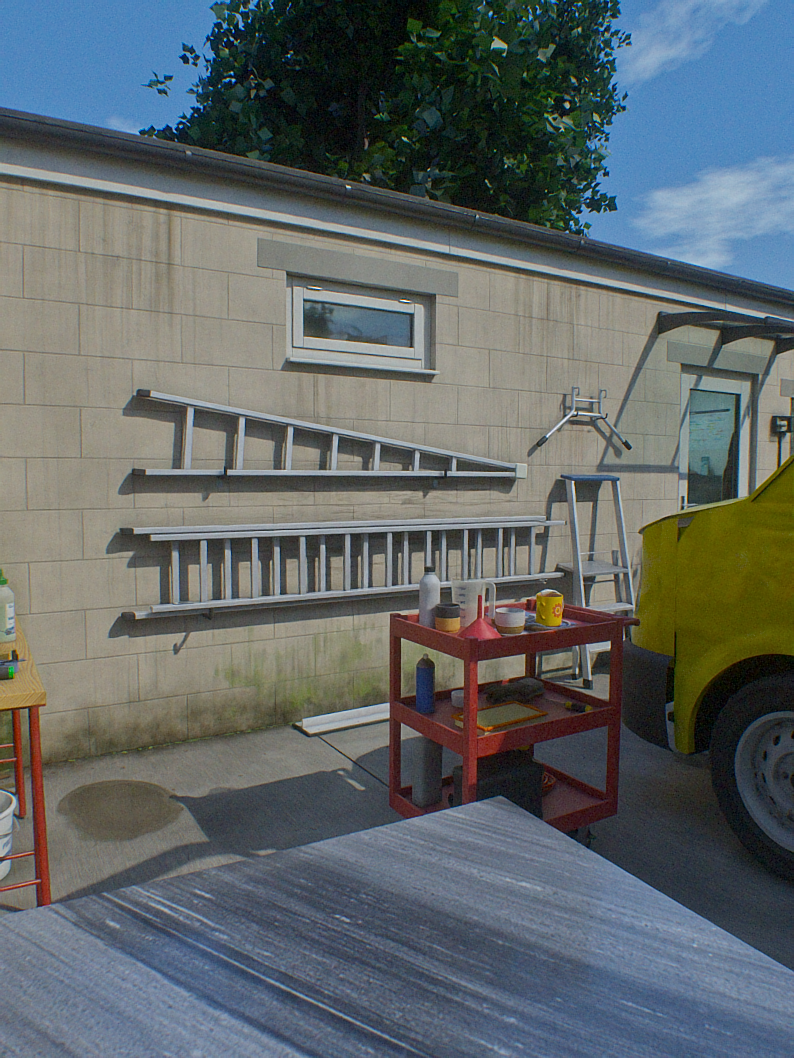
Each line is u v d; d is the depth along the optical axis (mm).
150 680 3423
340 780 3075
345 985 501
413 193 7788
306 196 3649
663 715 2594
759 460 5749
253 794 2928
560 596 2436
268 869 655
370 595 3912
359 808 2811
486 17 7648
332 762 3272
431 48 7478
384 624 4061
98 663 3299
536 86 7665
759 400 5708
